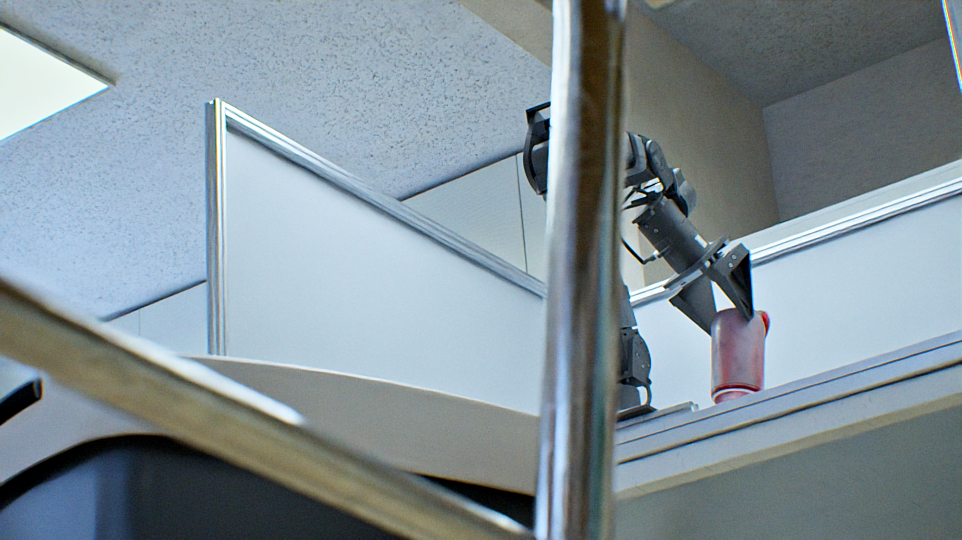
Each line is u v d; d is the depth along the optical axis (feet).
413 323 10.293
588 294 1.631
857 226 10.994
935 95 14.046
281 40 13.548
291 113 14.489
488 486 3.885
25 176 15.089
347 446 1.288
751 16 13.702
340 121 14.653
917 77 14.186
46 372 1.049
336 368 9.564
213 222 9.043
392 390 3.827
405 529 1.357
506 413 4.002
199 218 15.960
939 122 13.955
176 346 16.868
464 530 1.405
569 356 1.616
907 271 10.735
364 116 14.609
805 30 13.929
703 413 7.063
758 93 14.720
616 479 7.247
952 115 13.908
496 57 13.964
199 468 3.545
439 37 13.660
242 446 1.187
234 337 8.949
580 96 1.693
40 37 13.291
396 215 10.447
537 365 11.293
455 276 10.814
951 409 6.973
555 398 1.610
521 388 11.052
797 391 6.858
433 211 15.507
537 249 14.724
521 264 14.774
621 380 7.645
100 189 15.373
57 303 1.050
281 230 9.531
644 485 7.181
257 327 9.122
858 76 14.501
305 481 1.250
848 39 14.087
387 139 14.962
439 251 10.751
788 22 13.812
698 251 8.609
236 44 13.553
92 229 16.003
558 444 1.593
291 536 3.603
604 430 1.601
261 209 9.443
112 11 13.060
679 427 7.111
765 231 11.850
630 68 13.053
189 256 16.601
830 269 11.039
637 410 7.238
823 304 10.994
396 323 10.152
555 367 1.620
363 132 14.834
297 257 9.575
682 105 13.620
